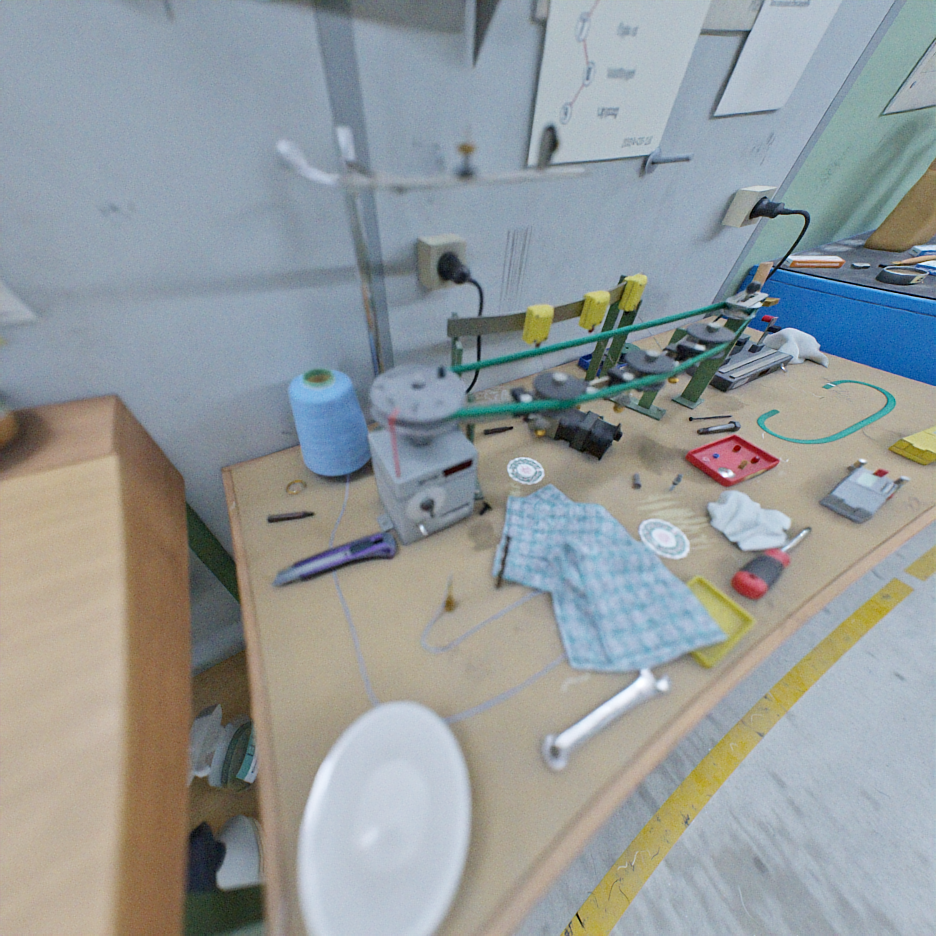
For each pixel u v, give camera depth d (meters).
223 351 0.548
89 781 0.283
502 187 0.614
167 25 0.379
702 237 0.963
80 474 0.414
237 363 0.567
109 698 0.308
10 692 0.307
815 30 0.756
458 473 0.499
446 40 0.479
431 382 0.448
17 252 0.414
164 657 0.387
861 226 1.365
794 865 0.995
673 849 0.986
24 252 0.416
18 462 0.419
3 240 0.407
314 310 0.575
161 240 0.452
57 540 0.373
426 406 0.411
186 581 0.492
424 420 0.403
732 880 0.966
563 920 0.903
